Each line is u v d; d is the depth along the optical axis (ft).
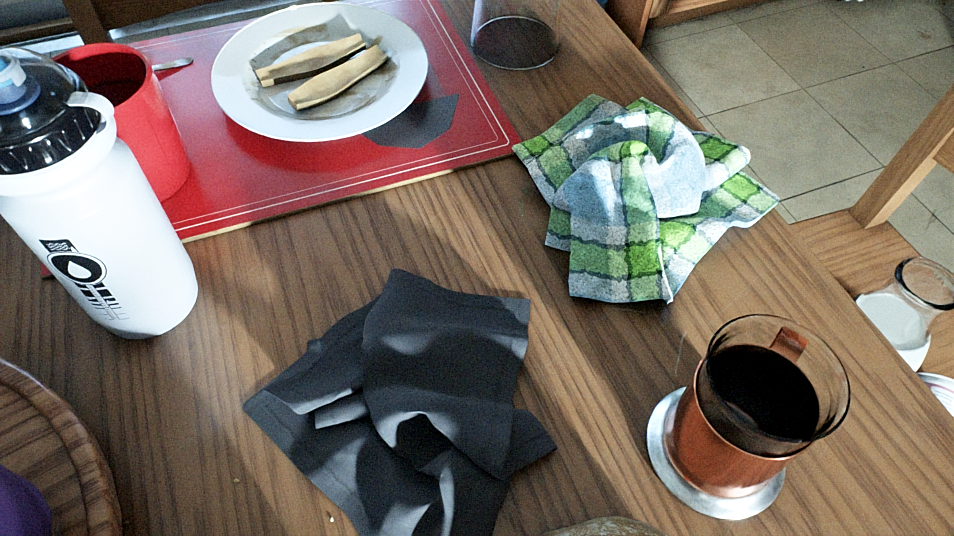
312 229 1.697
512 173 1.824
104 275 1.291
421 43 2.034
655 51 6.114
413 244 1.675
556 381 1.460
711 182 1.710
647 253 1.539
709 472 1.226
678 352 1.507
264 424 1.386
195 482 1.317
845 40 6.262
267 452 1.355
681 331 1.540
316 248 1.662
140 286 1.361
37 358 1.471
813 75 5.950
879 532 1.284
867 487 1.335
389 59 2.024
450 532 1.193
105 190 1.191
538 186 1.729
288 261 1.637
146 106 1.530
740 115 5.621
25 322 1.524
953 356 2.622
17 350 1.481
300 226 1.702
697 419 1.175
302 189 1.758
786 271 1.645
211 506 1.291
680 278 1.610
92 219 1.186
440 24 2.194
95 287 1.312
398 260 1.645
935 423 1.417
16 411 1.283
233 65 1.965
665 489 1.325
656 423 1.385
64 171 1.099
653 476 1.340
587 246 1.564
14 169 1.064
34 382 1.299
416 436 1.327
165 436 1.371
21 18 5.984
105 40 3.067
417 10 2.238
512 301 1.573
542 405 1.426
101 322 1.432
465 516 1.219
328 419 1.365
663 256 1.640
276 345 1.500
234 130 1.884
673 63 6.016
